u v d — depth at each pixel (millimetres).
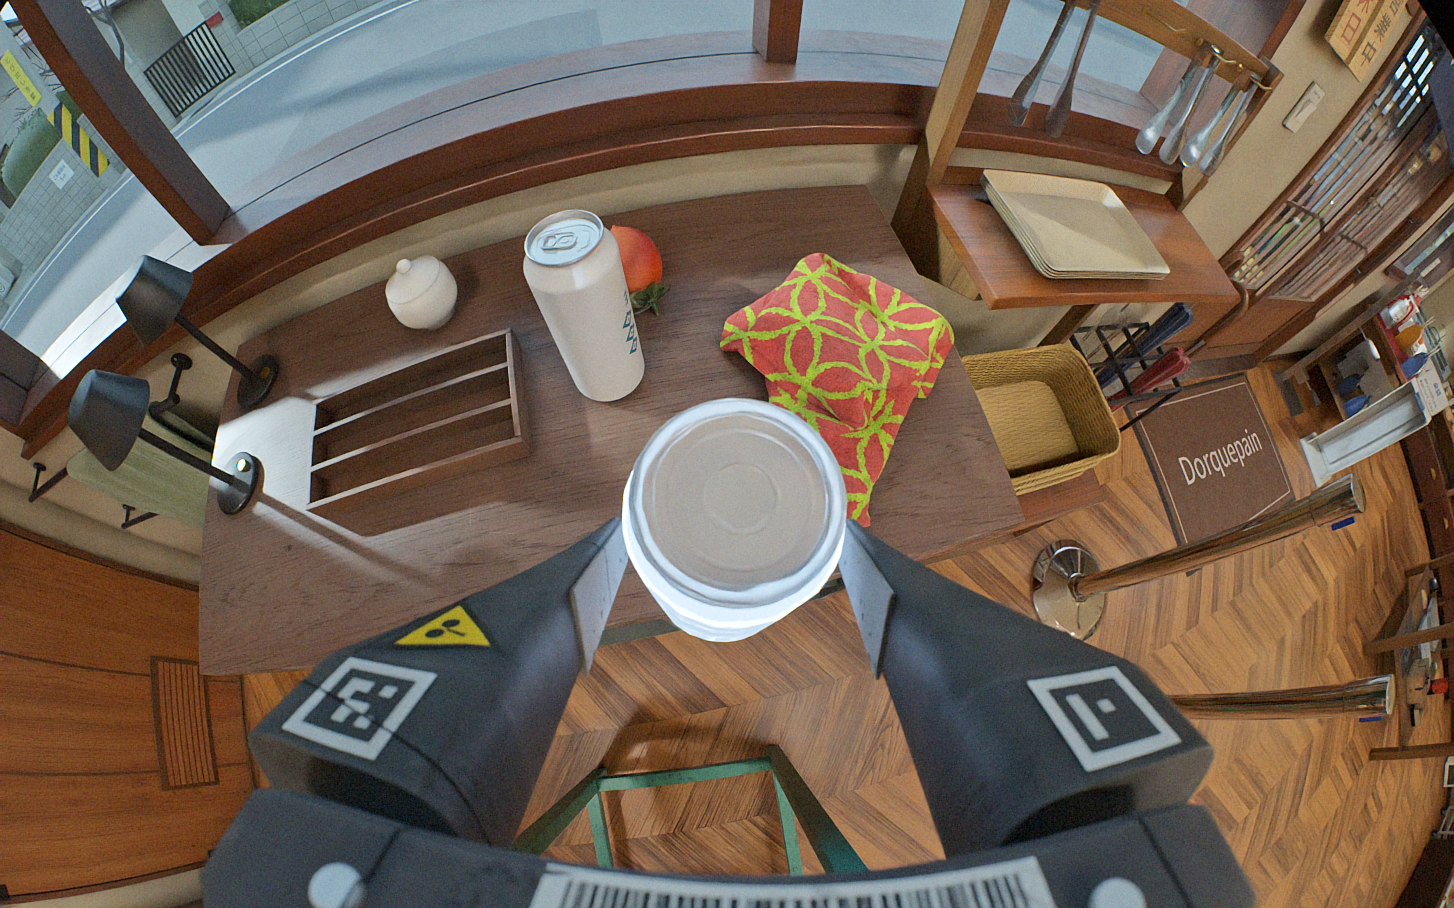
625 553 147
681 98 401
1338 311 1095
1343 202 543
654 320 467
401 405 413
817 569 122
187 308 384
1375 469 1381
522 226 514
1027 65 464
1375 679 283
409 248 486
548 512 405
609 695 1184
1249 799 935
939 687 71
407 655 67
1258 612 1178
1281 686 1066
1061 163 521
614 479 414
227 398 455
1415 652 759
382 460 417
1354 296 950
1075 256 427
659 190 516
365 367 459
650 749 1139
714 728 1157
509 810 62
